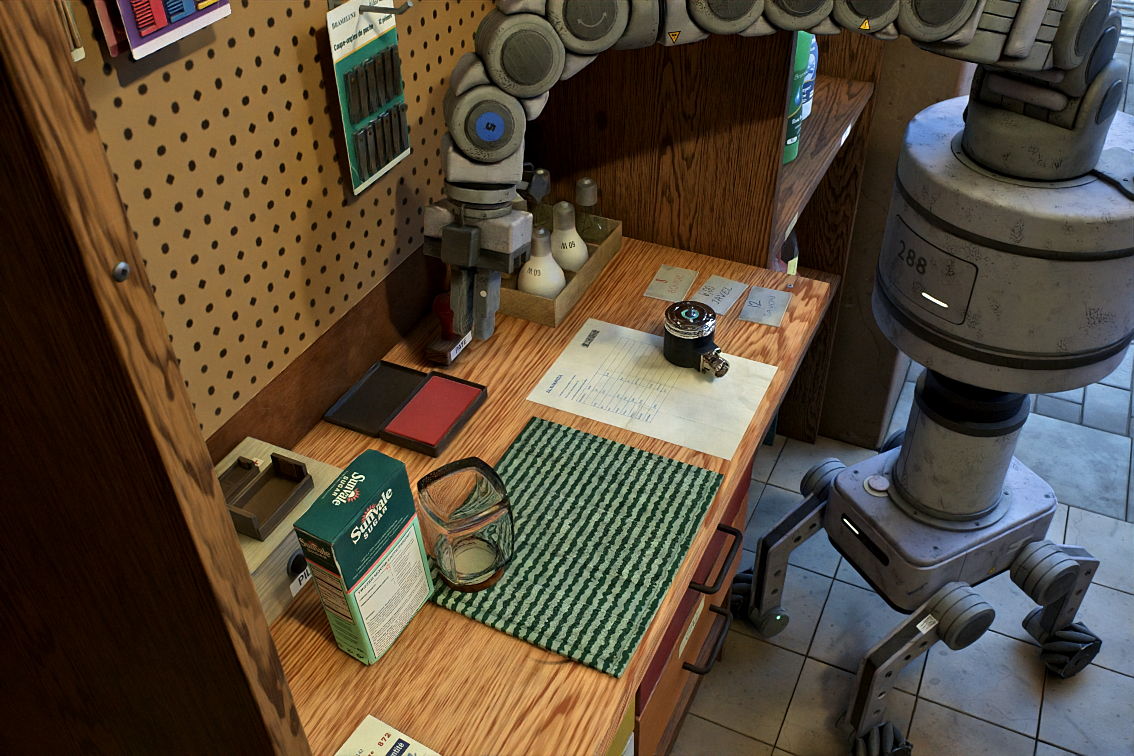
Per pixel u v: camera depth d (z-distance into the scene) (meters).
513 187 0.967
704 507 0.982
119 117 0.749
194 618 0.461
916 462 1.554
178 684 0.520
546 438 1.064
